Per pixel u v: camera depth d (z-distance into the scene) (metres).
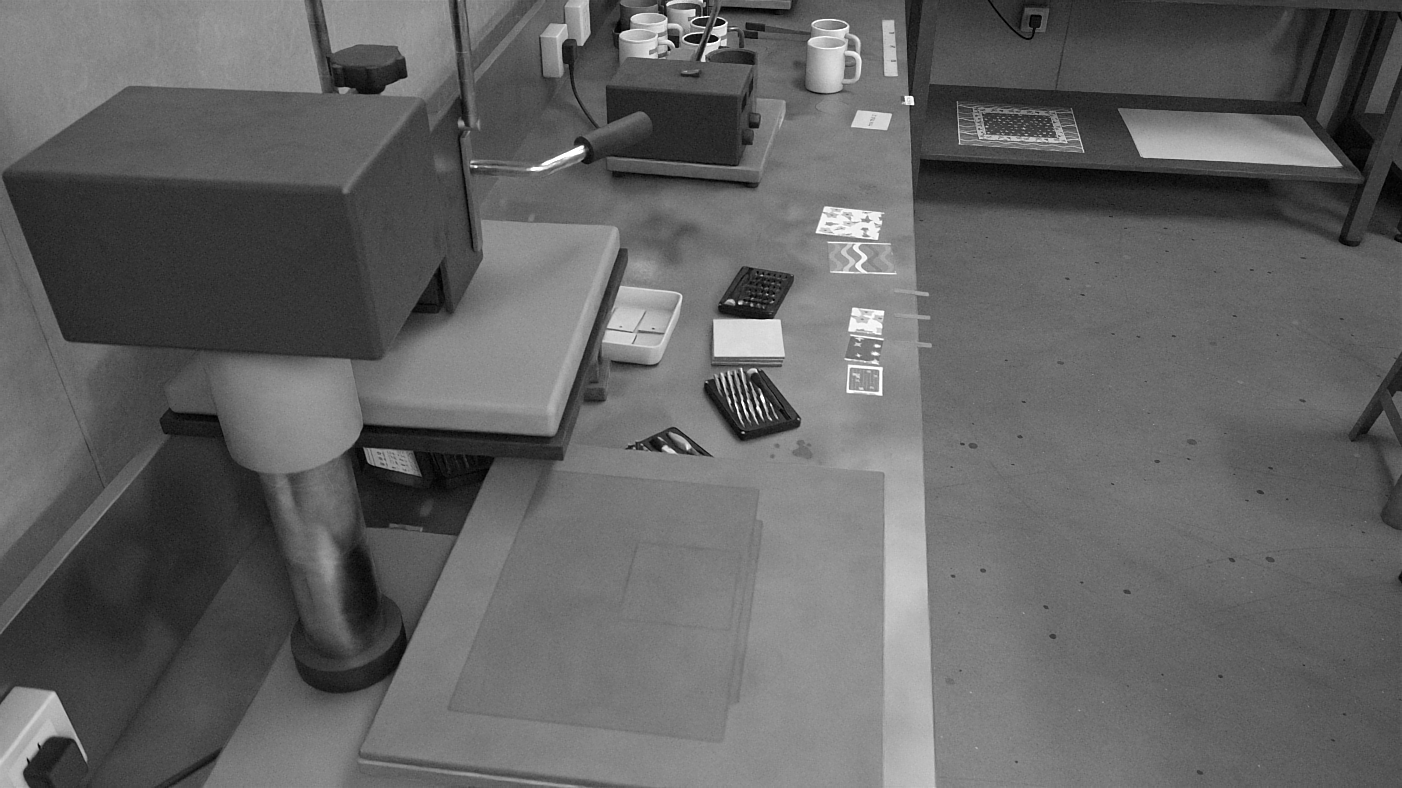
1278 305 3.204
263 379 0.803
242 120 0.773
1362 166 3.997
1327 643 2.161
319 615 0.963
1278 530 2.425
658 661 0.878
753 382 1.455
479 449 1.015
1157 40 3.937
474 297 1.152
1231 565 2.337
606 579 0.952
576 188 1.970
